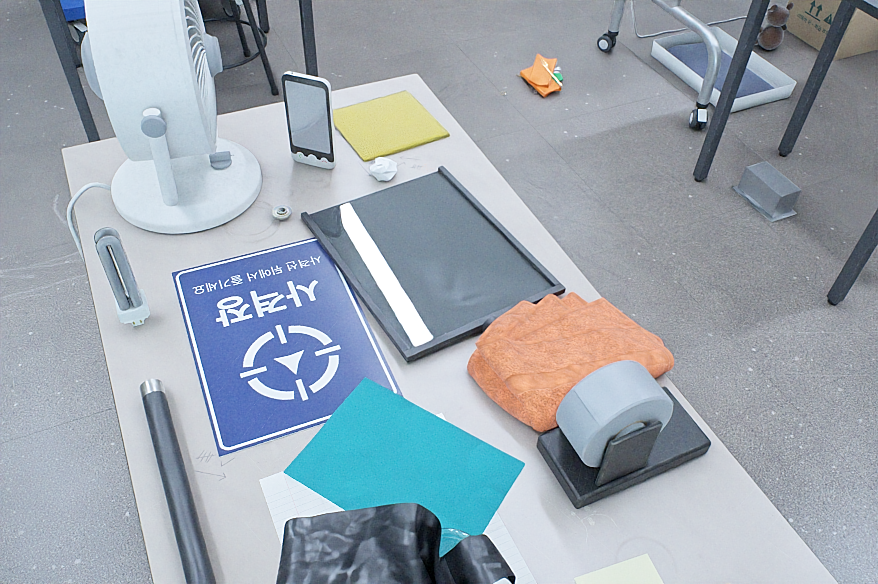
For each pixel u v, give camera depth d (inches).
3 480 61.95
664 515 30.75
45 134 94.61
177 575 28.41
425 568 24.26
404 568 24.12
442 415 33.72
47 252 80.28
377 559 24.87
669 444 32.06
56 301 75.56
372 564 24.77
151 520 29.88
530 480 31.64
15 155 91.50
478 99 103.35
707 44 93.96
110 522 59.77
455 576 25.11
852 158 96.78
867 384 71.73
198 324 36.82
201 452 32.04
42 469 62.75
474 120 99.85
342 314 37.58
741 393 70.52
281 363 35.35
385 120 49.00
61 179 88.67
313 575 23.95
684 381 71.26
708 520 30.66
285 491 30.91
